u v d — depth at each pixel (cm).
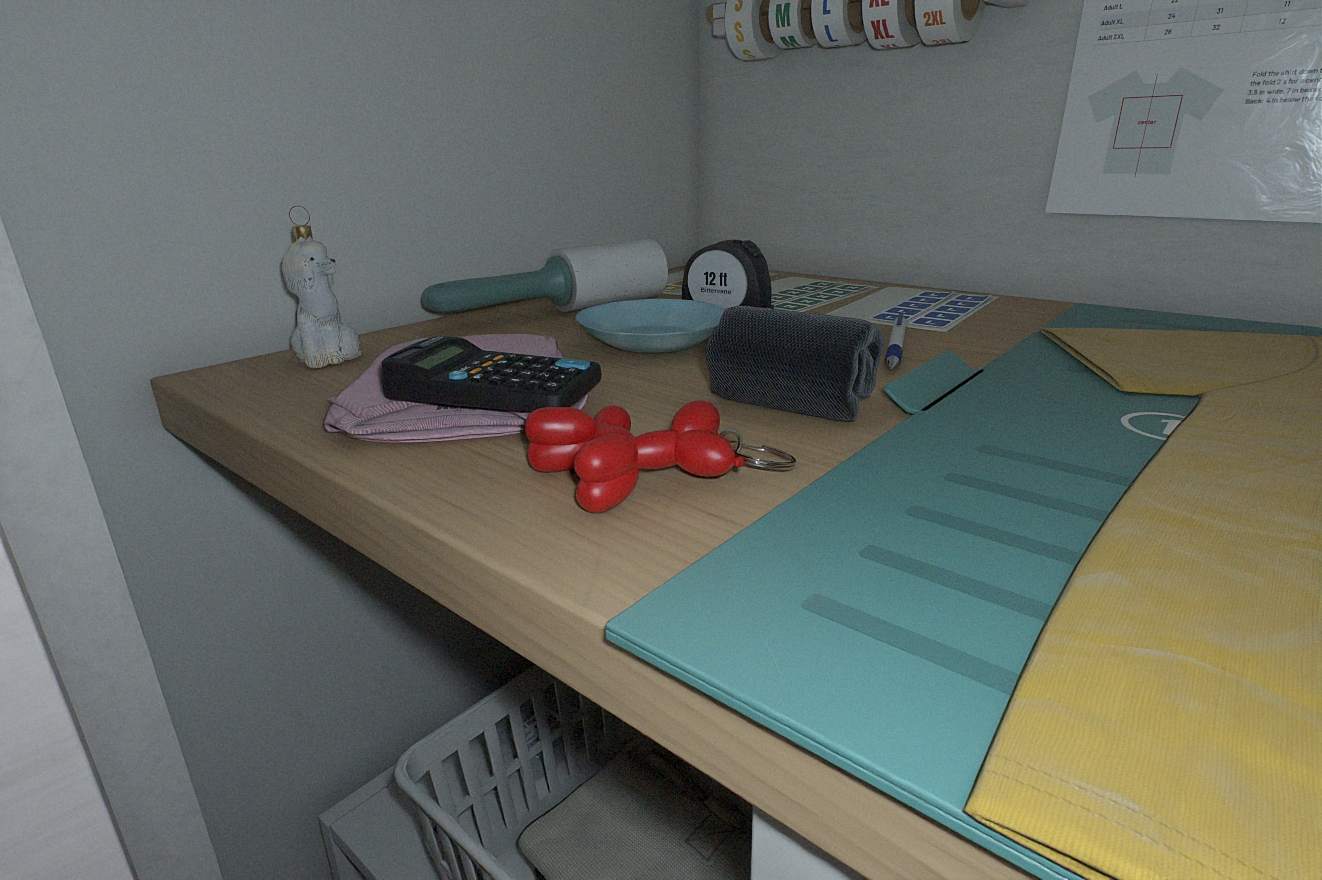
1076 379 44.6
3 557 21.8
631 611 23.7
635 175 82.0
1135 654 20.7
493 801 68.8
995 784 16.7
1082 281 66.6
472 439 39.4
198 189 51.1
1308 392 40.2
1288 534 26.5
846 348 38.2
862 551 26.8
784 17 69.9
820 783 19.8
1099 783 16.6
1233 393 40.6
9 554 22.6
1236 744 17.6
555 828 56.4
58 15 43.9
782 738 20.2
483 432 38.9
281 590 62.0
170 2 47.7
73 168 45.9
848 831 19.6
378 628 70.0
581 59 73.0
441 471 35.6
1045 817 15.8
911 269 76.4
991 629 22.5
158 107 48.4
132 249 49.0
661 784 60.1
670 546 28.7
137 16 46.6
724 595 24.4
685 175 88.3
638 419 41.7
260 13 51.5
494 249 70.2
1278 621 21.9
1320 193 54.8
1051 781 16.7
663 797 59.0
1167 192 60.5
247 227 53.9
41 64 43.9
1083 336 51.6
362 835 65.8
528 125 70.0
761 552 26.9
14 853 24.0
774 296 72.0
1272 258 57.8
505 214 70.3
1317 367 44.3
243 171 52.9
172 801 43.7
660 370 50.4
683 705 22.7
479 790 60.4
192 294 52.2
